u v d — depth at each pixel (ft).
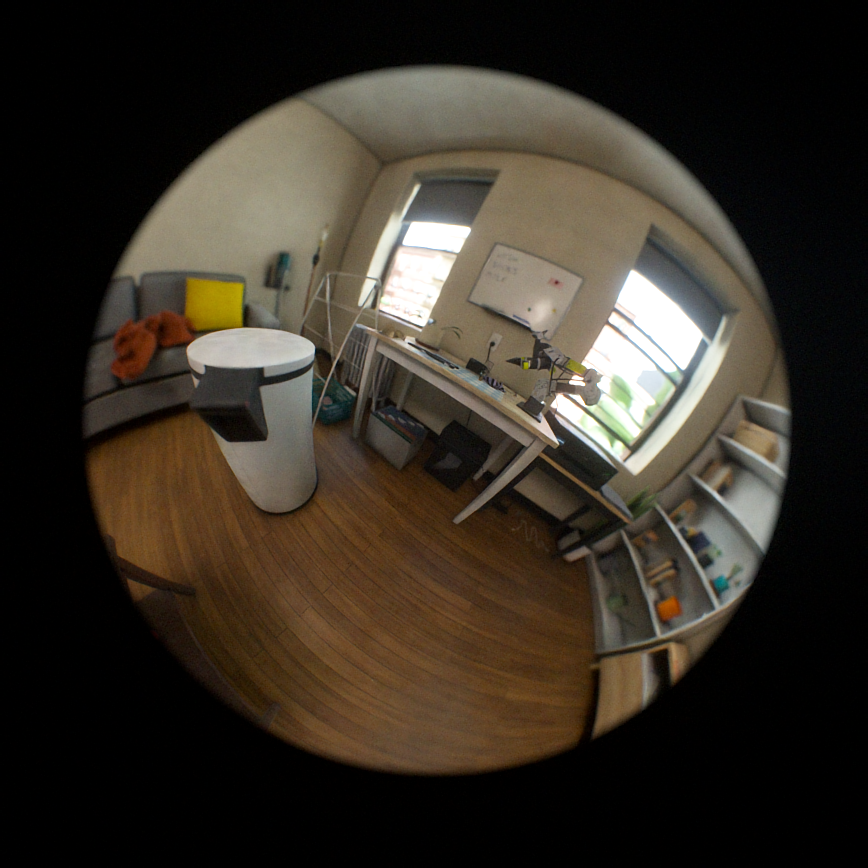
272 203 1.443
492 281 2.785
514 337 3.010
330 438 3.210
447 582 1.921
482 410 2.031
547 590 2.113
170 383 0.996
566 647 1.125
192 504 0.907
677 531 1.216
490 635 1.345
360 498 2.521
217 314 1.644
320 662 0.593
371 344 2.484
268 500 1.417
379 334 2.257
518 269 2.470
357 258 4.002
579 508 3.037
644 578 1.315
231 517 1.206
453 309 3.374
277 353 0.922
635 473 2.415
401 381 4.647
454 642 1.207
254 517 1.413
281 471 1.350
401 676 0.733
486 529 3.008
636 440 2.646
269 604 0.811
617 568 2.226
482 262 2.725
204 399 0.457
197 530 0.785
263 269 2.555
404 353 2.298
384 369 4.074
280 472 1.344
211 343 0.604
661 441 2.033
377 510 2.489
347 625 1.046
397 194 2.675
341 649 0.800
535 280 2.413
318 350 5.993
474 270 2.862
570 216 1.541
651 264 1.255
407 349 2.120
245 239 1.626
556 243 1.936
